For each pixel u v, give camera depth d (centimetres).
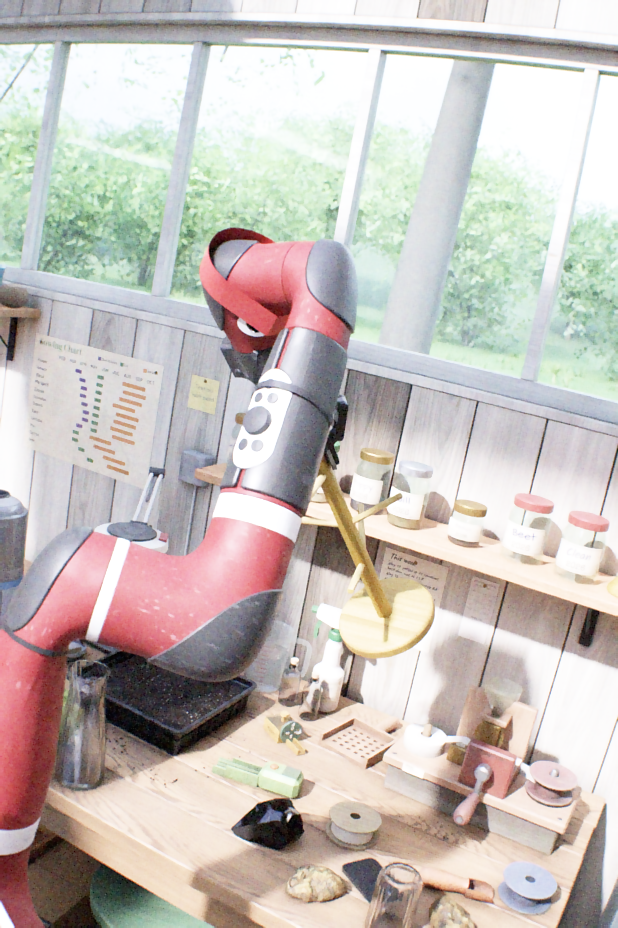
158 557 82.1
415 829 141.0
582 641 160.4
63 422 213.5
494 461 164.7
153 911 150.7
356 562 131.1
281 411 86.3
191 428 195.8
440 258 498.2
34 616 77.5
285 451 85.4
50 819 139.4
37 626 77.4
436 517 171.5
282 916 114.9
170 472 200.1
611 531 156.0
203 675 81.7
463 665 172.7
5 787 79.2
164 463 200.8
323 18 168.4
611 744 160.5
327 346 89.2
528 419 160.6
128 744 150.1
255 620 82.0
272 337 103.4
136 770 142.8
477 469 166.4
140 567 80.0
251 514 83.8
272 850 129.1
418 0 159.0
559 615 162.4
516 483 163.2
